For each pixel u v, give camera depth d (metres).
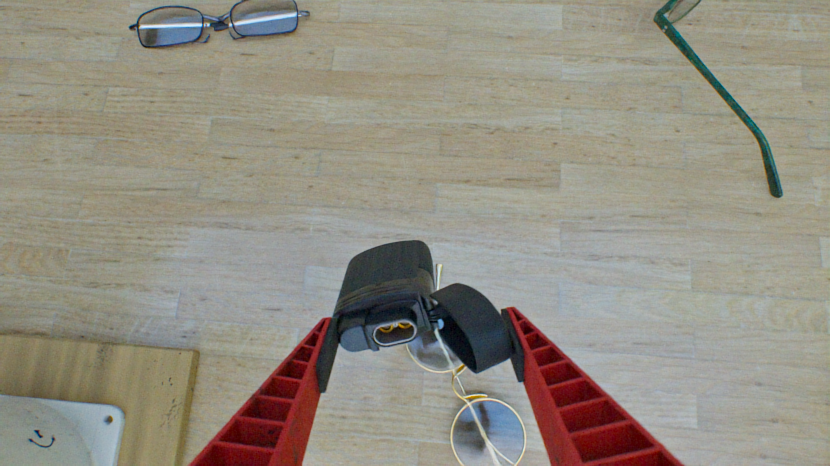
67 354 0.328
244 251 0.352
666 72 0.368
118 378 0.323
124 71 0.390
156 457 0.310
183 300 0.346
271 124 0.374
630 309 0.330
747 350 0.321
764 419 0.311
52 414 0.306
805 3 0.376
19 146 0.379
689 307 0.329
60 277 0.354
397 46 0.384
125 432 0.315
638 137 0.358
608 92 0.367
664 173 0.351
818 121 0.354
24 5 0.409
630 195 0.348
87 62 0.394
